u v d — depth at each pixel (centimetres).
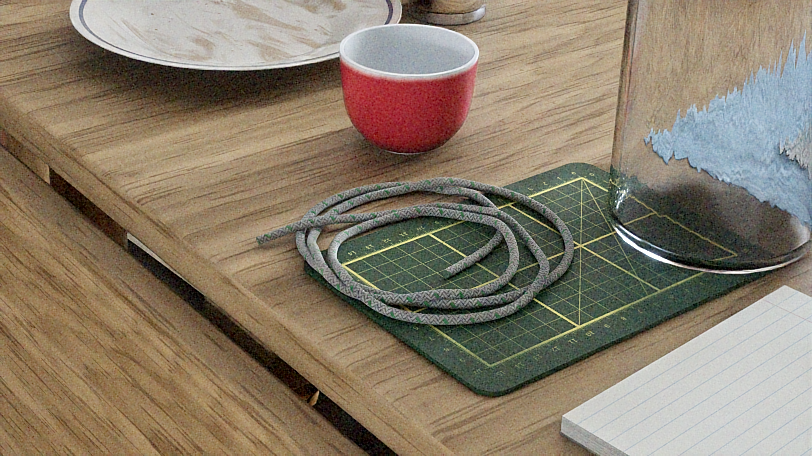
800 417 57.4
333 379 62.0
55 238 75.4
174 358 67.5
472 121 82.3
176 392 68.4
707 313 65.5
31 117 81.2
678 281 67.2
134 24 91.2
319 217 70.3
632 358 62.2
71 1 96.6
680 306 65.4
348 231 69.8
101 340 74.0
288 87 85.6
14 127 83.2
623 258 68.9
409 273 67.1
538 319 64.1
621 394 58.4
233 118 81.7
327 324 63.7
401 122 75.7
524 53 91.2
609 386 60.3
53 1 96.5
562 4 99.0
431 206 72.1
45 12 94.7
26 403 85.9
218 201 73.2
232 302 67.5
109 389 74.9
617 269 68.0
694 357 60.8
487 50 91.5
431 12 94.8
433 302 64.3
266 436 62.2
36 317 80.6
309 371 63.4
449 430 57.4
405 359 61.6
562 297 65.7
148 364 70.1
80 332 76.0
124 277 71.8
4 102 83.4
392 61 80.9
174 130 80.1
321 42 90.3
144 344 69.8
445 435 57.1
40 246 77.2
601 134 81.4
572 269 67.9
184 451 69.5
